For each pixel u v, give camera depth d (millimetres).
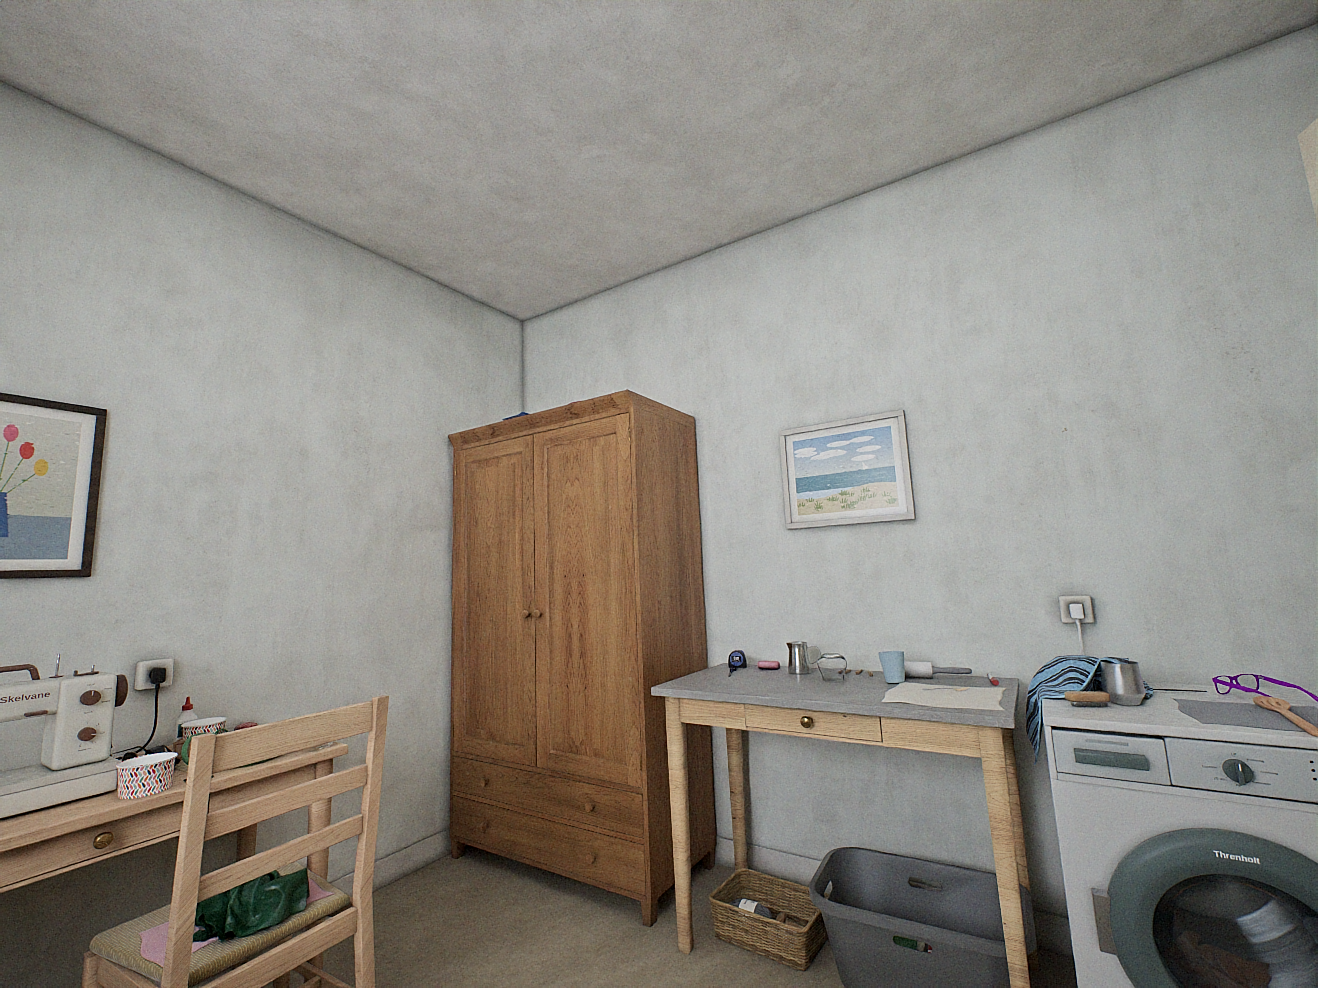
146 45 1615
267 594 2144
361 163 2101
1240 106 1774
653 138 2039
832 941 1702
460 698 2665
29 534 1646
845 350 2369
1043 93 1913
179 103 1811
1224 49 1774
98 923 1680
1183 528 1750
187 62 1672
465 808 2576
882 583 2202
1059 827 1352
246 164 2082
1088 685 1523
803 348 2469
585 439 2413
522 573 2539
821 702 1681
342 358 2488
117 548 1808
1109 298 1905
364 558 2470
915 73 1814
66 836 1277
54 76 1699
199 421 2027
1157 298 1838
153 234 1976
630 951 1902
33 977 1566
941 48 1729
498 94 1827
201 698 1943
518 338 3402
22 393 1672
